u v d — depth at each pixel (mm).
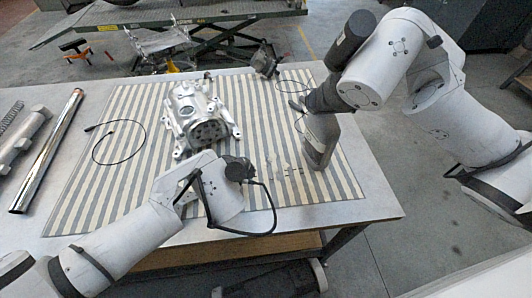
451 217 1422
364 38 255
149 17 1999
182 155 714
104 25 1931
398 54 250
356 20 251
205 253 1089
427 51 272
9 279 193
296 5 1984
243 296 1013
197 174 321
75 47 2564
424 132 1872
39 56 2844
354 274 1239
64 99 912
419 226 1392
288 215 583
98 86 962
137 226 278
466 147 286
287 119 802
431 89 286
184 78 981
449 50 258
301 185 635
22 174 687
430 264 1260
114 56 2792
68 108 827
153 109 857
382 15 3325
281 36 3001
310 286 1043
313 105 456
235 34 2671
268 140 743
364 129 1912
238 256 1077
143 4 2200
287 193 621
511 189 270
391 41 250
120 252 261
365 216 576
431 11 2640
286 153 708
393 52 249
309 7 3588
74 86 966
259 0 2161
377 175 651
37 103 901
